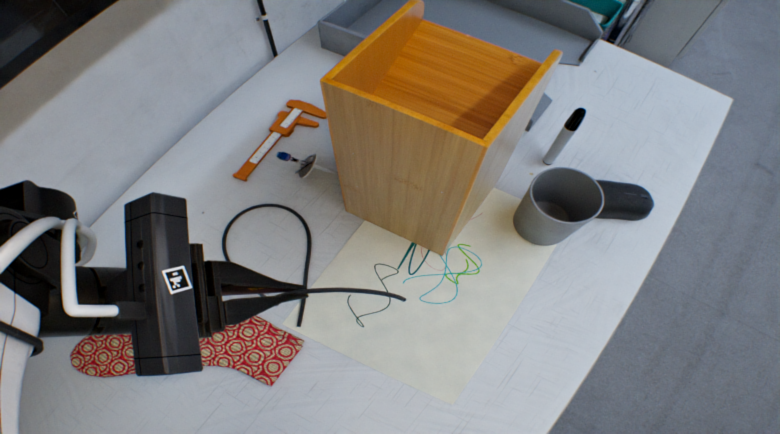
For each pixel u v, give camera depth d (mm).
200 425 525
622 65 740
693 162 670
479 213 632
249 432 524
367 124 389
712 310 1325
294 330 571
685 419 1204
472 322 577
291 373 552
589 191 559
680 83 729
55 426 517
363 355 561
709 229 1426
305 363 556
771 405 1214
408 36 428
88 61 469
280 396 541
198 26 569
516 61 416
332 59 731
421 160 403
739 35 1774
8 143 447
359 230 621
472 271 602
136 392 537
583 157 669
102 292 320
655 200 644
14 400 197
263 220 625
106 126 551
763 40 1769
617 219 632
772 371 1252
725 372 1253
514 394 545
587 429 1198
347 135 425
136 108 575
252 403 537
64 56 440
